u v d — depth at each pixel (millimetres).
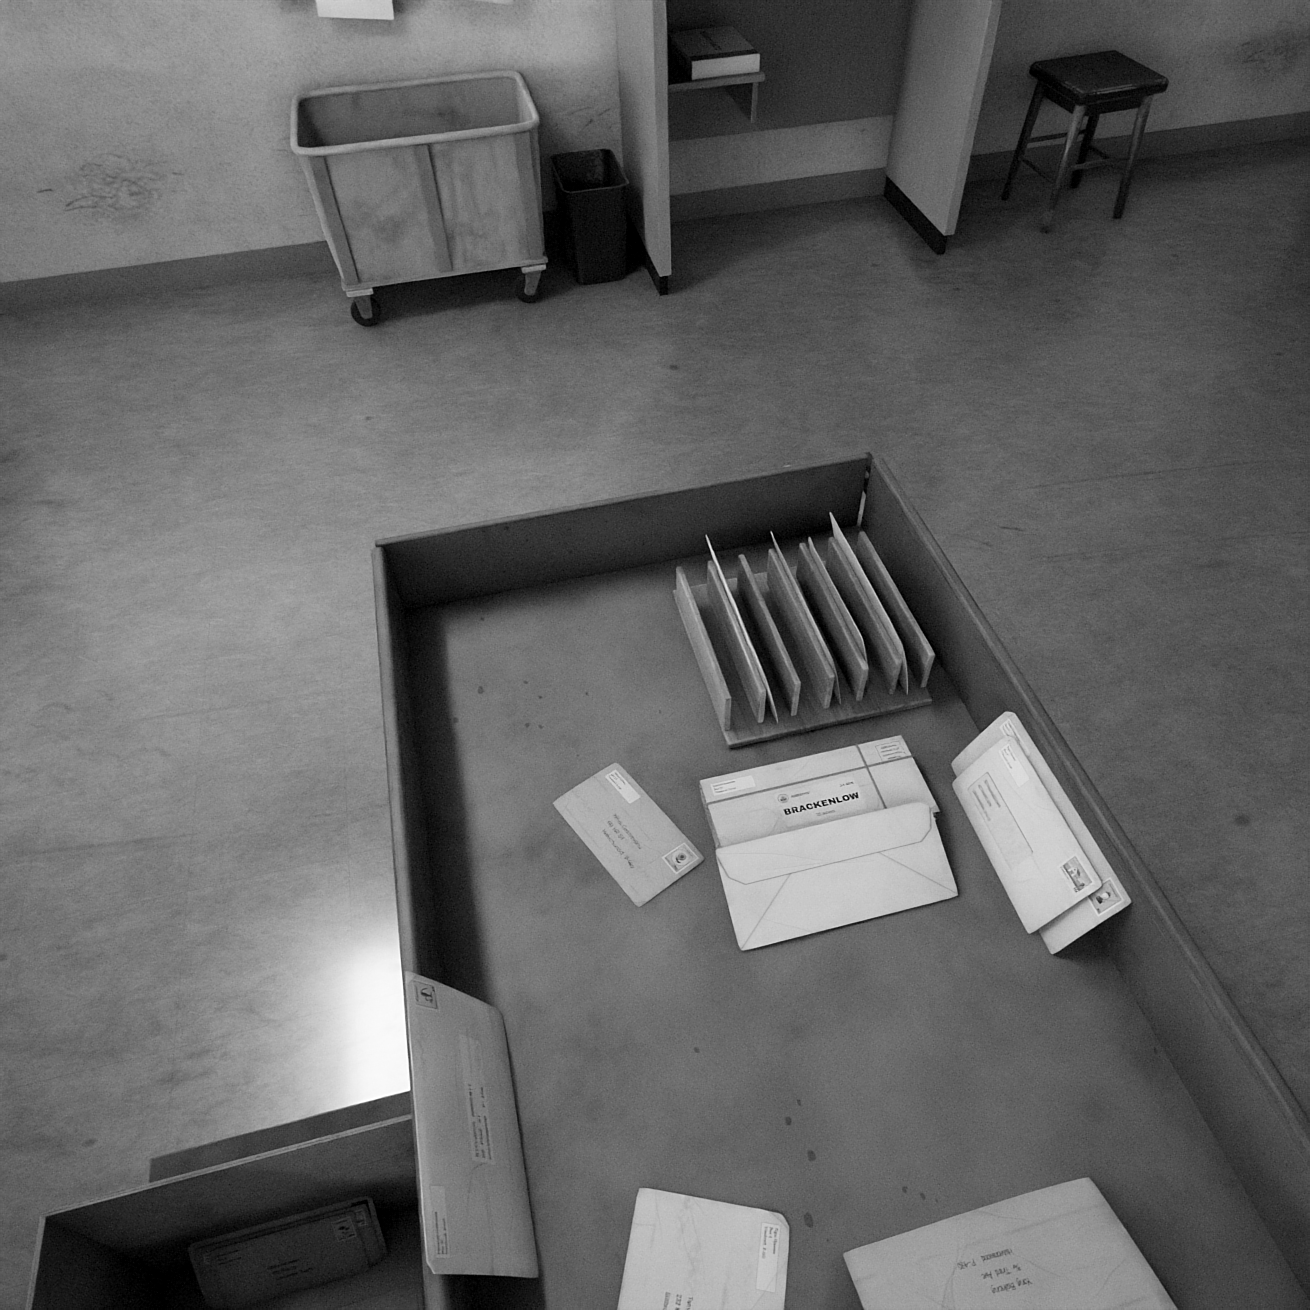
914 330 3099
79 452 2756
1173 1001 873
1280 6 3596
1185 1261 793
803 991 946
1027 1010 930
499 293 3301
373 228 2900
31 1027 1678
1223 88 3782
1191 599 2299
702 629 1166
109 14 2760
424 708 1186
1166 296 3209
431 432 2788
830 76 3341
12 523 2558
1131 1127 860
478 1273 723
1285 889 1805
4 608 2351
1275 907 1782
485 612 1291
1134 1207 819
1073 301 3199
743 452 2701
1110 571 2366
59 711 2137
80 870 1877
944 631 1187
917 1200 826
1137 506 2521
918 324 3123
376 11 2862
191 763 2039
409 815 971
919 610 1248
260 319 3217
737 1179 839
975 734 1145
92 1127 1569
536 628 1270
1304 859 1845
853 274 3342
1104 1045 907
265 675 2195
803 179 3626
